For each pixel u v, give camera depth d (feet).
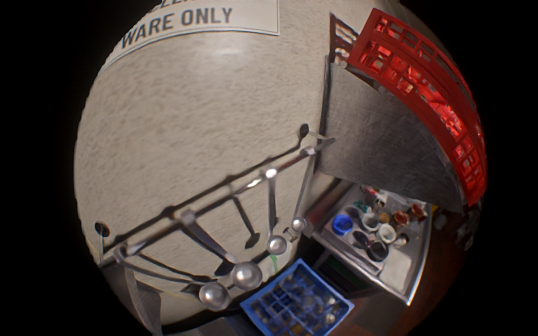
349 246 1.960
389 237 1.971
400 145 0.793
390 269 1.670
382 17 0.395
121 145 0.336
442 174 0.564
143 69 0.274
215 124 0.629
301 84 0.867
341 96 1.002
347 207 2.785
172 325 1.137
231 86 0.583
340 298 1.894
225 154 0.751
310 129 1.189
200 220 0.823
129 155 0.381
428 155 0.631
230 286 1.231
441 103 0.505
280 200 1.411
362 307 2.709
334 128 1.205
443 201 0.585
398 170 0.872
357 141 1.079
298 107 0.960
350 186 2.872
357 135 1.055
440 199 0.608
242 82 0.608
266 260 1.507
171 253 0.736
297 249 3.242
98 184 0.268
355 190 3.419
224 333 1.041
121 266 0.373
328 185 2.298
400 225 2.095
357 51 0.720
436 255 3.115
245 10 0.365
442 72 0.305
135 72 0.253
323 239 2.213
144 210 0.513
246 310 1.782
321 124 1.243
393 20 0.341
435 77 0.377
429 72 0.398
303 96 0.938
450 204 0.526
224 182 0.834
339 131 1.178
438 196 0.621
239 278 1.099
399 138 0.780
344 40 0.892
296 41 0.650
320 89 1.022
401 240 1.864
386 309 2.321
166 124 0.462
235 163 0.828
